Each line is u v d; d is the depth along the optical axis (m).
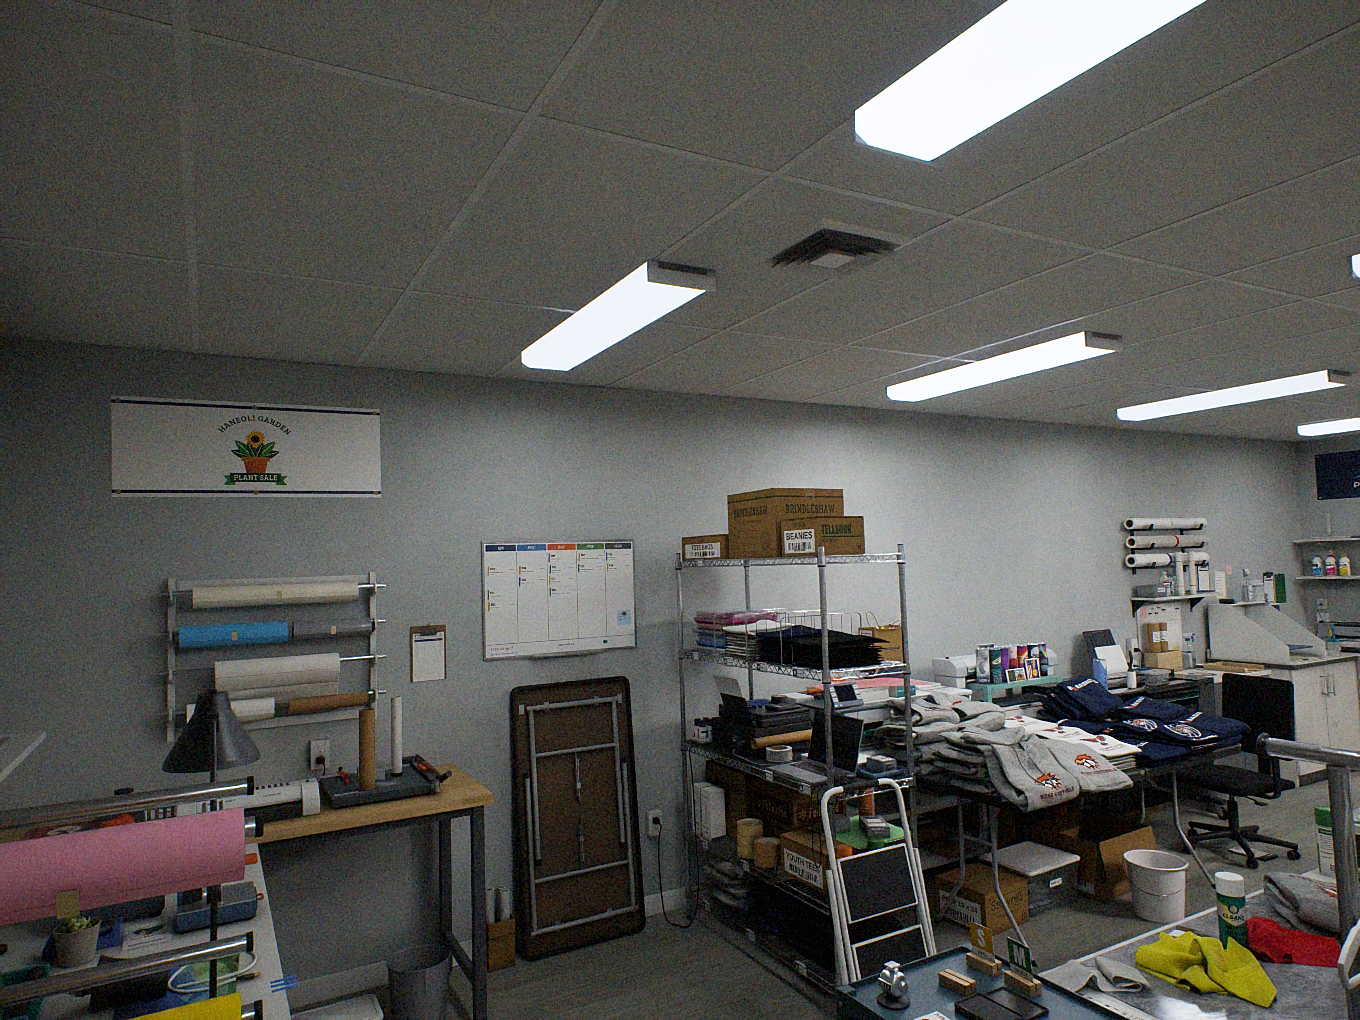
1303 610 7.611
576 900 4.055
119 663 3.340
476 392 4.098
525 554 4.152
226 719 1.546
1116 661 6.016
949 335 3.605
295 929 3.577
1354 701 6.709
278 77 1.597
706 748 4.160
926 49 1.570
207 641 3.380
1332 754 1.158
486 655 4.028
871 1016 1.683
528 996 3.575
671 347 3.657
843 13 1.459
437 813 3.283
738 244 2.496
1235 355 4.162
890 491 5.343
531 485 4.201
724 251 2.549
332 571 3.734
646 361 3.894
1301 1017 1.862
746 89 1.682
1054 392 4.967
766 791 3.951
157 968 1.068
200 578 3.491
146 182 2.003
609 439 4.423
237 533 3.566
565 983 3.675
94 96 1.646
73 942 1.973
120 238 2.326
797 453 5.009
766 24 1.482
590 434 4.373
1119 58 1.621
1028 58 1.494
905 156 1.837
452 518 4.003
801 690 4.912
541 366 3.645
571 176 2.031
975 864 4.378
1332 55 1.640
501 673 4.068
